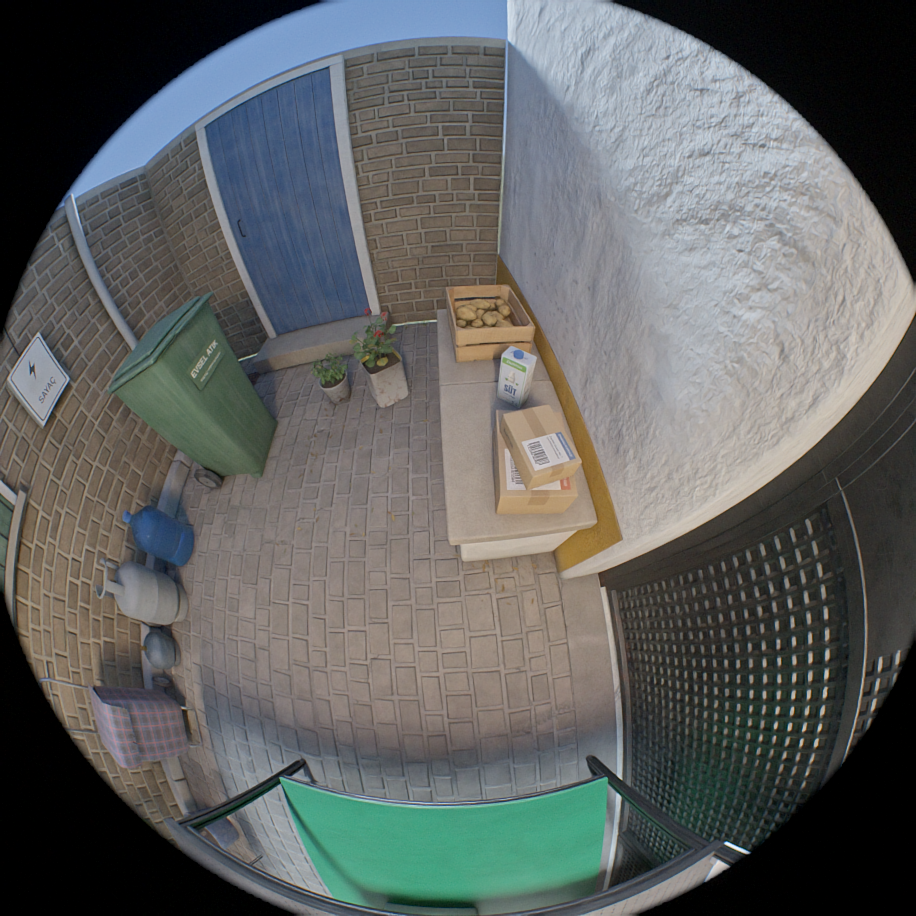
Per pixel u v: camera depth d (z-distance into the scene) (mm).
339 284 1569
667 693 527
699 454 353
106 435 635
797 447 195
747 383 235
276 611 956
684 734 370
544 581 1062
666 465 443
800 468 232
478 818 384
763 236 119
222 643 826
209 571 1006
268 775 472
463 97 569
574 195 517
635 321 469
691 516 385
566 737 700
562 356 885
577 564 891
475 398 947
